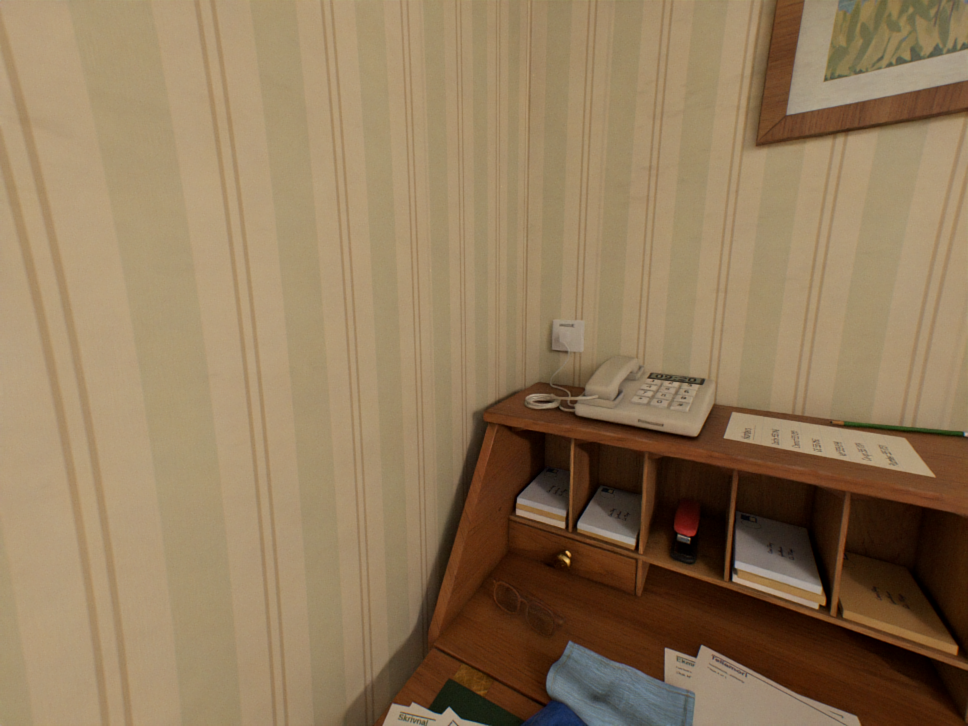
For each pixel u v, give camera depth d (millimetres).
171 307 374
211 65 387
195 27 376
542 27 885
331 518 548
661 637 666
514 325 963
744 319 791
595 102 857
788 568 654
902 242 678
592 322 929
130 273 348
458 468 807
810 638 673
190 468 399
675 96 790
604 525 777
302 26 459
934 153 649
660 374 820
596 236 896
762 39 721
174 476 388
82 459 335
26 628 322
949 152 643
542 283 971
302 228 475
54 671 338
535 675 603
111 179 335
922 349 686
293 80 454
